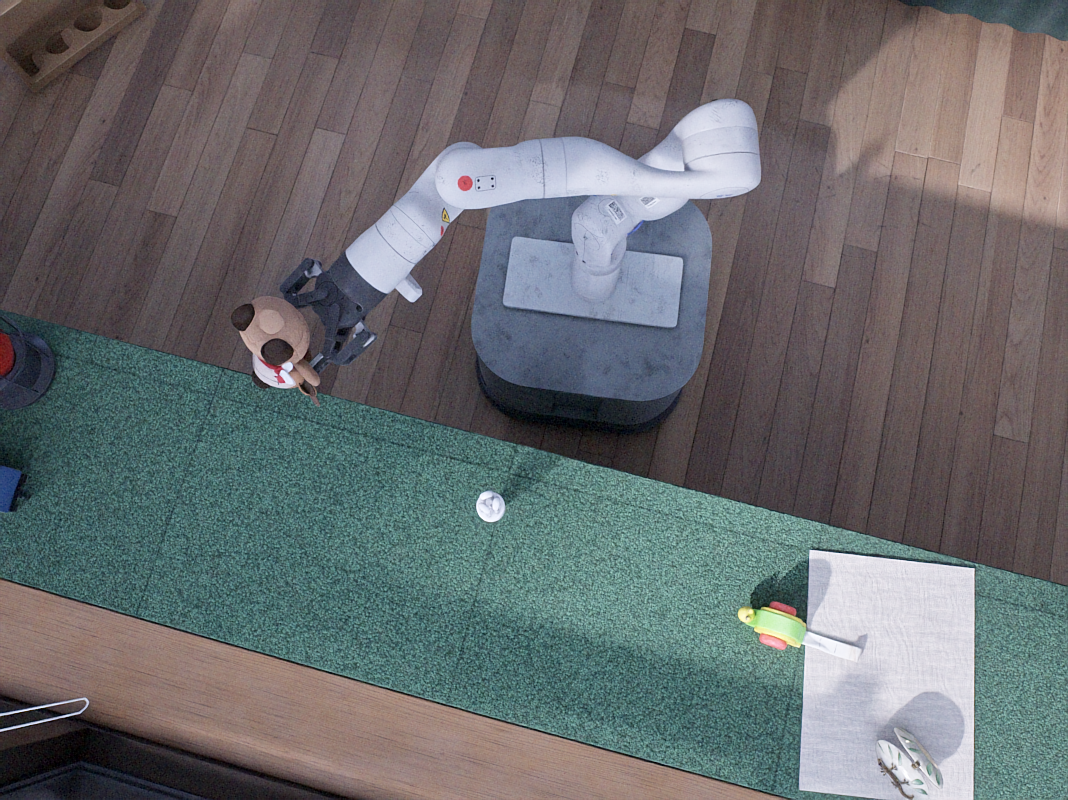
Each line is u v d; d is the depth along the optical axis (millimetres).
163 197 2119
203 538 1354
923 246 2093
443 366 2019
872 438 1981
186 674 1306
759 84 2196
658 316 1723
